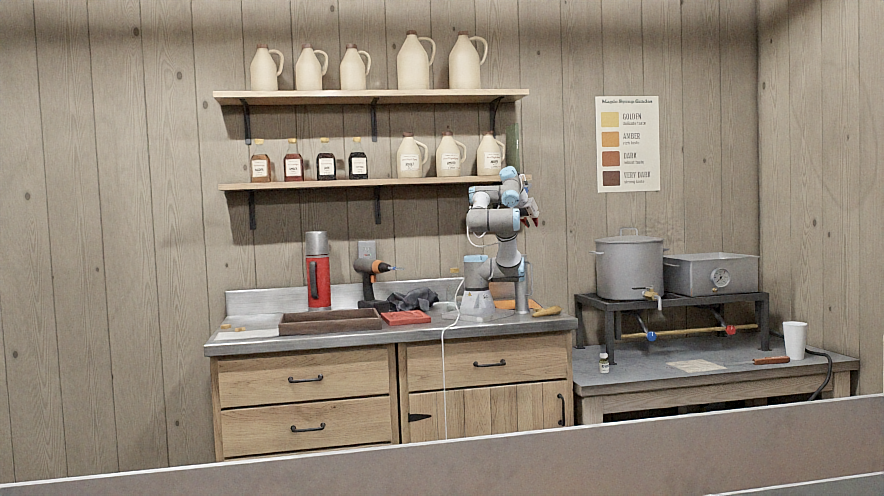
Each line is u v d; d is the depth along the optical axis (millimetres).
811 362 2554
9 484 799
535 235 2931
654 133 3008
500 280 2412
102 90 2579
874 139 2463
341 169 2763
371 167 2785
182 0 2615
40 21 2526
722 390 2501
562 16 2903
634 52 2973
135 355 2651
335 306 2766
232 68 2663
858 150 2538
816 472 998
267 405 2203
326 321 2237
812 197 2787
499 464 905
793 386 2557
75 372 2613
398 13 2773
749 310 3145
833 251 2687
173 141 2636
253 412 2176
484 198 2385
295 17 2697
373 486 875
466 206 2868
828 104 2674
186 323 2681
